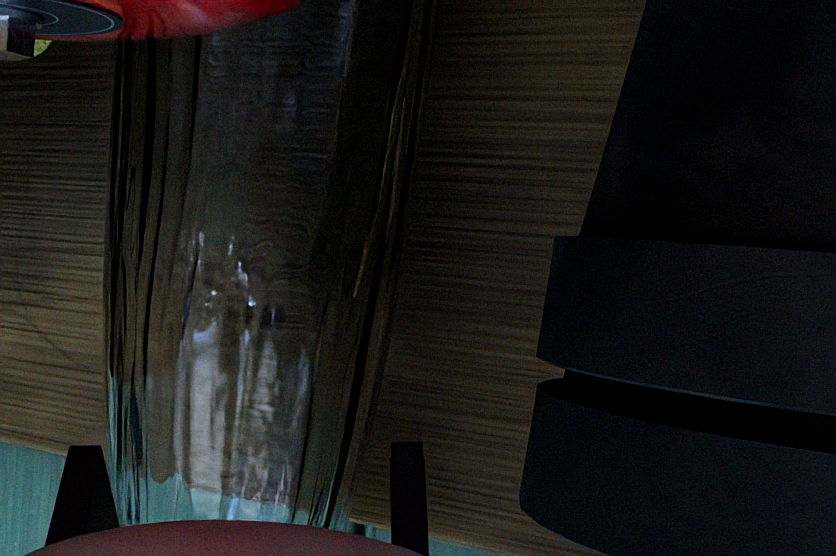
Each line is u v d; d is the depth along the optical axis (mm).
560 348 209
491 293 345
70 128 434
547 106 334
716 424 183
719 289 178
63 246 438
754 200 179
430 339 356
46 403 445
